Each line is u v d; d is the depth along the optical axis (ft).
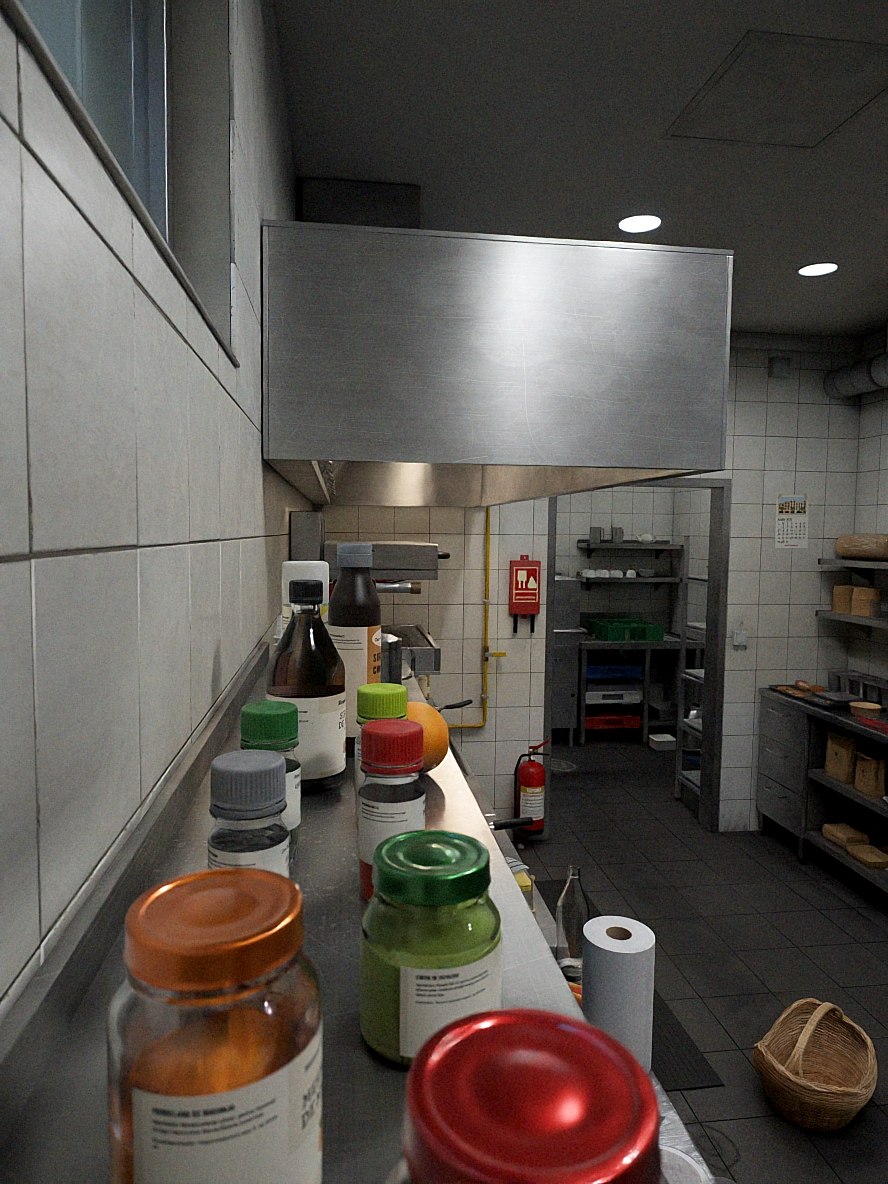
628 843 14.630
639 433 5.125
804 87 6.593
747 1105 7.951
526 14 5.717
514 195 8.795
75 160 1.438
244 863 1.410
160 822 1.926
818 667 15.271
